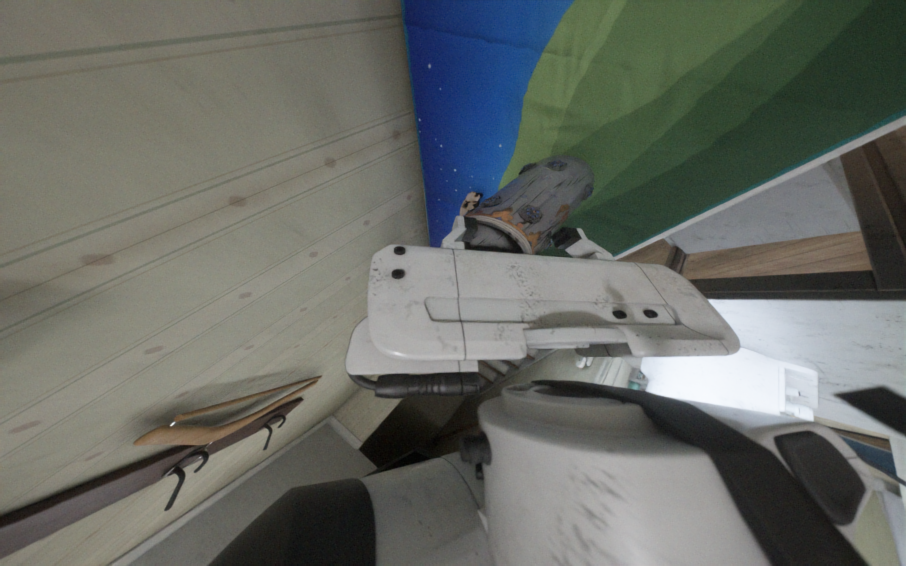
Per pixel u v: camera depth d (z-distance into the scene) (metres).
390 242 0.455
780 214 0.487
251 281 0.265
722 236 0.587
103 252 0.154
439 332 0.084
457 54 0.180
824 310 0.204
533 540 0.054
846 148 0.117
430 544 0.084
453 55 0.182
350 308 0.538
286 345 0.433
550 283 0.110
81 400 0.214
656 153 0.162
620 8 0.119
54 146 0.114
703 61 0.118
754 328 0.263
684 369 0.316
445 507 0.097
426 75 0.209
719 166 0.149
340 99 0.198
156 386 0.268
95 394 0.220
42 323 0.156
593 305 0.109
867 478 0.066
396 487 0.104
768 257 0.747
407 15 0.176
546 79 0.162
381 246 0.439
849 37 0.094
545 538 0.052
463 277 0.102
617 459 0.052
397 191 0.354
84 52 0.103
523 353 0.085
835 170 0.447
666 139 0.153
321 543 0.076
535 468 0.059
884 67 0.095
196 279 0.215
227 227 0.203
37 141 0.110
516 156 0.228
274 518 0.084
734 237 0.574
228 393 0.398
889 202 0.232
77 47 0.101
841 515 0.057
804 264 0.708
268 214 0.223
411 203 0.410
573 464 0.055
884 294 0.177
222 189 0.180
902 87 0.096
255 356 0.380
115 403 0.243
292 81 0.165
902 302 0.169
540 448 0.060
